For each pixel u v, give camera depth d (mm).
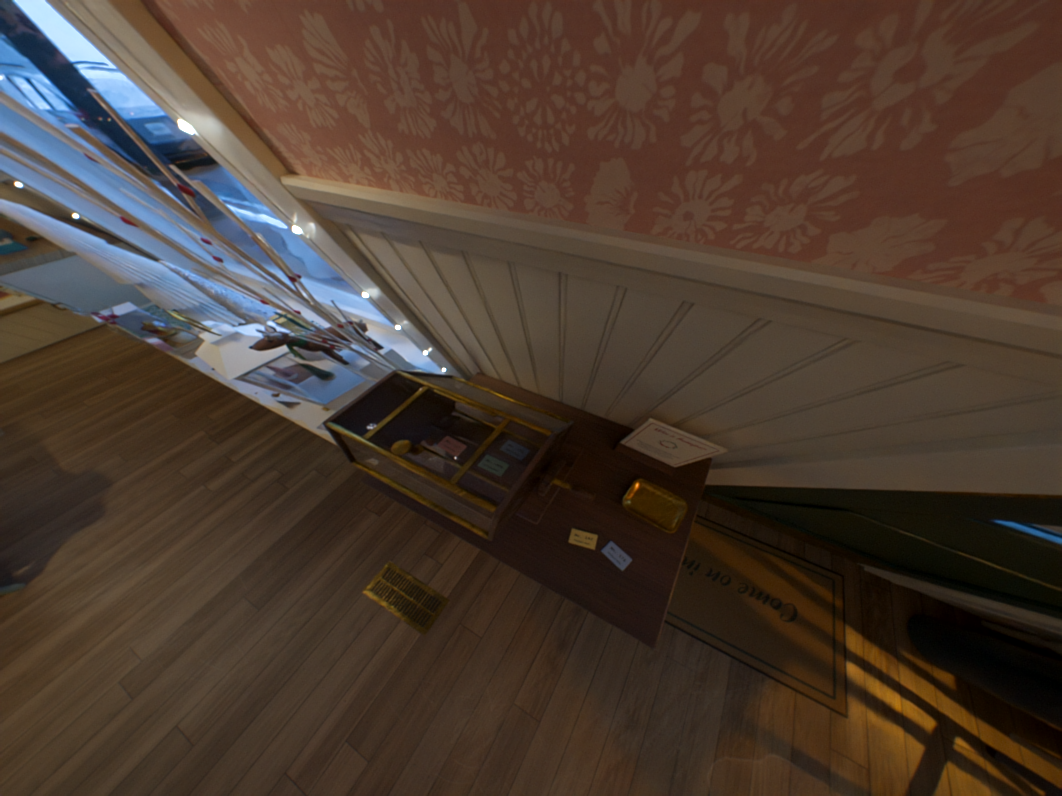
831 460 333
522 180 183
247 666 866
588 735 775
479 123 161
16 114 781
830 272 150
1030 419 187
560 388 556
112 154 197
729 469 538
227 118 228
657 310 239
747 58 102
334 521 1132
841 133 109
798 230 145
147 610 955
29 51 2235
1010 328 133
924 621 895
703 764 742
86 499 1194
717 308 205
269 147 255
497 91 143
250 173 284
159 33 187
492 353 528
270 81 192
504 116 152
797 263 156
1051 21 76
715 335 238
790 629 909
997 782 721
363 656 879
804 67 99
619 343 312
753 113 114
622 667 860
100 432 1404
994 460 222
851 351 196
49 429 1417
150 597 977
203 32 180
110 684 843
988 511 323
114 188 937
